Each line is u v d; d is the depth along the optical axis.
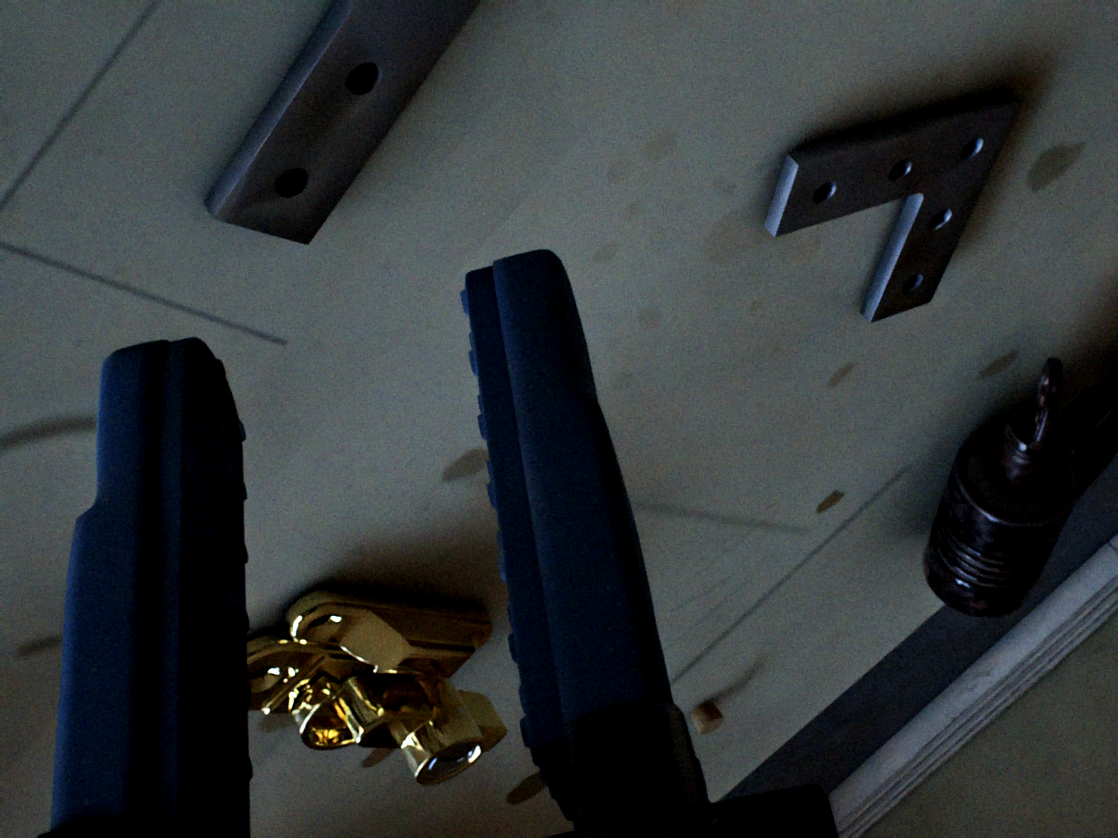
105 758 0.131
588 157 0.262
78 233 0.217
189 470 0.151
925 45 0.288
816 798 0.109
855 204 0.307
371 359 0.272
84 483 0.257
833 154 0.290
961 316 0.382
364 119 0.222
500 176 0.254
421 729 0.350
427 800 0.436
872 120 0.298
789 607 0.470
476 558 0.346
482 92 0.237
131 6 0.194
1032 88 0.319
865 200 0.308
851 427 0.397
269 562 0.304
